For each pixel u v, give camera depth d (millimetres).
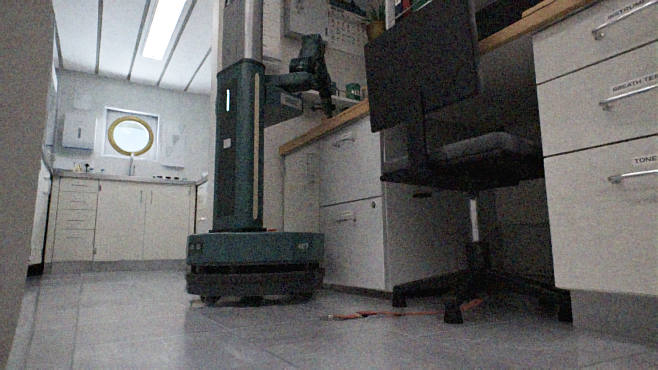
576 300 906
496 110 1529
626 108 792
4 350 322
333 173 1721
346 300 1403
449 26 1031
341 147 1680
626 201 780
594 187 830
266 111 1631
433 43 1072
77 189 3599
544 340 786
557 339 794
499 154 964
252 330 913
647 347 753
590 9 865
